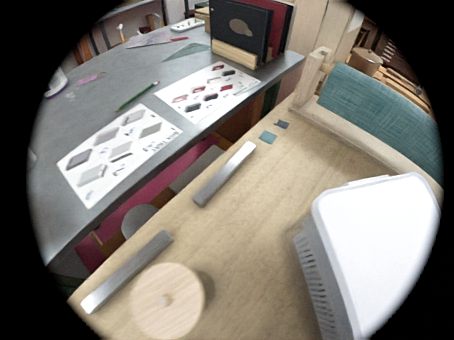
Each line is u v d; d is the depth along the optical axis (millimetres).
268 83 582
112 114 476
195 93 529
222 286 313
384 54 1700
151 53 657
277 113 545
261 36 518
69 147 414
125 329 265
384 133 425
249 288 313
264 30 498
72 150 410
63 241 302
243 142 481
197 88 542
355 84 404
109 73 584
